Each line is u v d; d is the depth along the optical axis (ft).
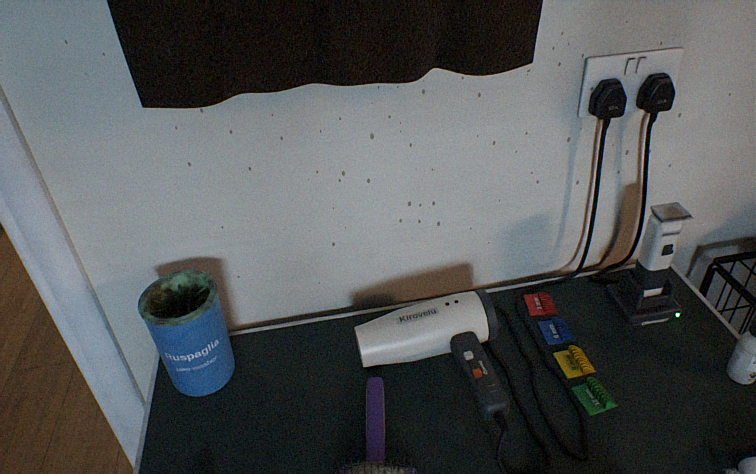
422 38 1.981
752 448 2.265
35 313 6.139
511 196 2.854
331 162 2.557
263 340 2.874
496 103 2.541
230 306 2.921
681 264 3.382
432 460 2.295
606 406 2.426
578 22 2.394
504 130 2.628
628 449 2.289
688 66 2.615
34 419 5.018
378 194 2.700
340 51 1.938
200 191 2.517
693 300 2.952
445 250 2.975
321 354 2.781
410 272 3.016
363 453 2.335
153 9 1.771
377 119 2.479
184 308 2.638
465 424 2.423
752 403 2.433
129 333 2.899
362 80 2.016
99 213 2.486
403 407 2.509
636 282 2.796
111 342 2.842
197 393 2.579
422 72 2.066
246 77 1.978
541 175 2.814
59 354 5.636
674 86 2.631
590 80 2.530
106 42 2.096
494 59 2.063
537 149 2.722
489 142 2.650
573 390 2.520
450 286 3.128
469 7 1.960
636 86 2.592
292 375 2.684
